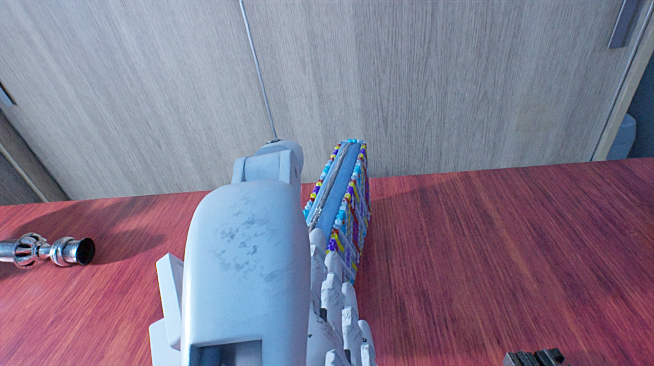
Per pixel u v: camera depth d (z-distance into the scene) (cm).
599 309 25.9
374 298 29.2
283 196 6.0
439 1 48.4
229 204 5.7
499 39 50.9
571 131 59.4
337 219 24.4
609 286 27.3
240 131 67.4
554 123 58.7
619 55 51.3
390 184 42.1
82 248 37.7
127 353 27.9
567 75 53.6
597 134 59.4
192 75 60.9
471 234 33.7
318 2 49.4
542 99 56.2
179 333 20.9
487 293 28.2
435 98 57.2
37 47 59.5
